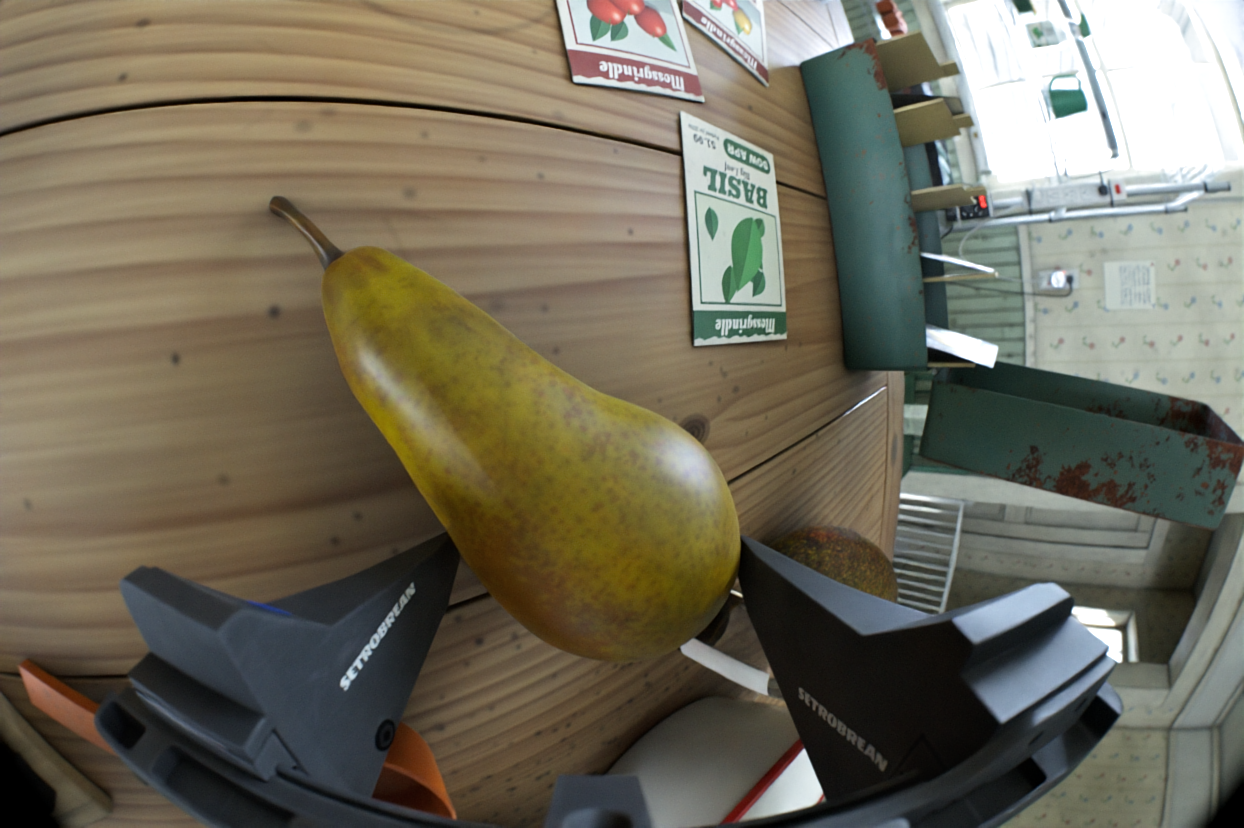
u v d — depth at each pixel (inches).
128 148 2.33
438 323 3.32
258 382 3.54
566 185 6.14
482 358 3.38
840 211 11.61
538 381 3.57
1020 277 48.28
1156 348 32.06
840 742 2.17
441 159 4.92
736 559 3.91
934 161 43.95
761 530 9.32
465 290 5.16
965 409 9.47
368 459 4.30
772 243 9.54
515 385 3.42
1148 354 33.15
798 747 5.04
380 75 4.31
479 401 3.23
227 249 3.30
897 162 10.04
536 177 5.82
